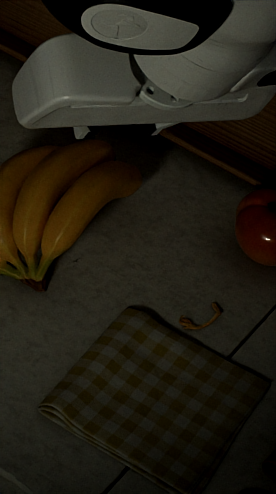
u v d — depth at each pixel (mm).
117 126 1248
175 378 971
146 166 1200
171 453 907
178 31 666
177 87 762
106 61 799
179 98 817
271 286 1080
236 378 977
